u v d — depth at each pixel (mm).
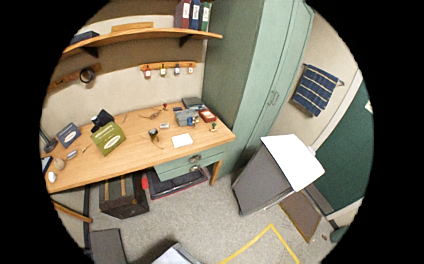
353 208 508
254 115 844
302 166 565
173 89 926
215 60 744
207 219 1008
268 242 801
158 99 917
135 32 336
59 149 403
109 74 560
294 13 310
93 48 344
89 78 479
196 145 635
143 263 551
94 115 661
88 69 400
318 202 1045
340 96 654
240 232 911
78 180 329
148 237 766
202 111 882
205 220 998
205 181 1357
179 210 1047
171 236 825
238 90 645
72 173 339
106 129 501
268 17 317
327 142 923
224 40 585
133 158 509
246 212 925
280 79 688
